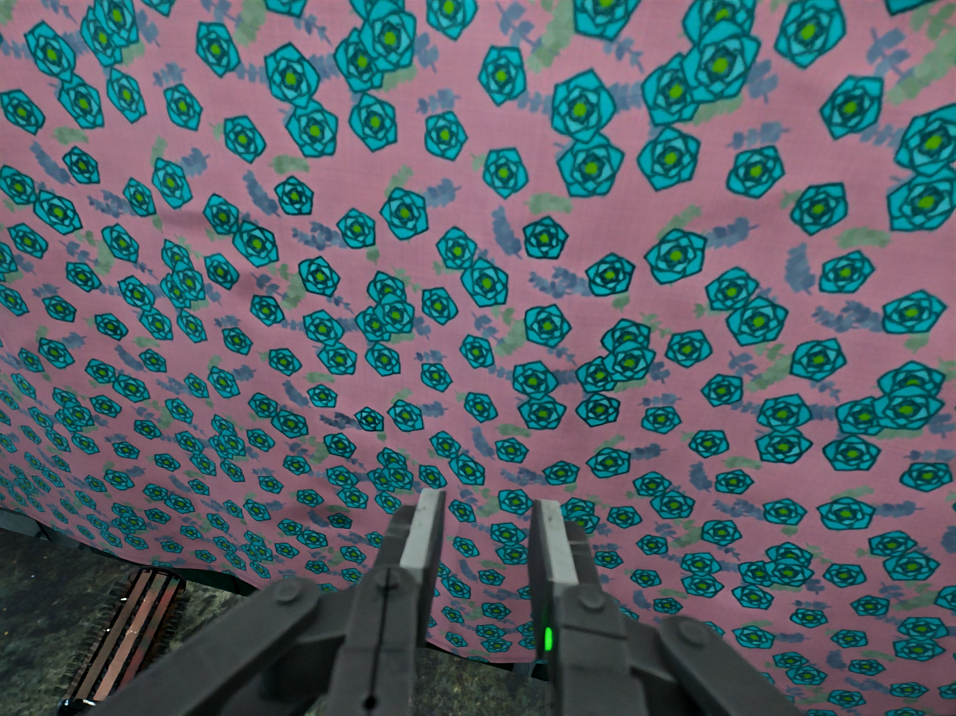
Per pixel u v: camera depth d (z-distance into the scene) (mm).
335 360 314
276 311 297
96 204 290
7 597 468
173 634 451
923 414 237
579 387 268
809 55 176
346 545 429
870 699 356
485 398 287
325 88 225
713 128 192
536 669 703
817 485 276
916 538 273
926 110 180
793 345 238
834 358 238
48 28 239
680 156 199
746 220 210
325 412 341
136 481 431
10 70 252
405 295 274
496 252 239
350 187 248
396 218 251
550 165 209
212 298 301
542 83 195
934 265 206
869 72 176
